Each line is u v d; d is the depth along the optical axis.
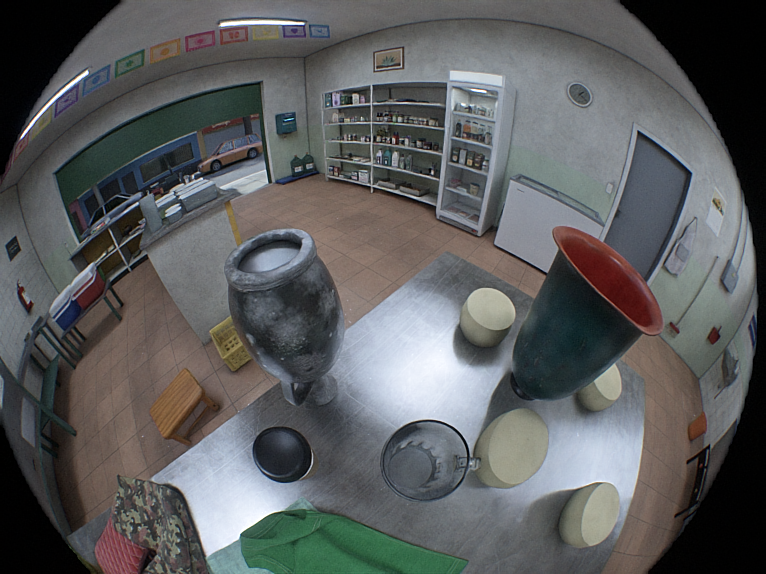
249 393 1.210
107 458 0.560
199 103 2.207
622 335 0.125
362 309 1.712
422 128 2.645
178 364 1.292
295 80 3.092
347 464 0.265
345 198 3.356
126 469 0.591
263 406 0.322
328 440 0.290
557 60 0.820
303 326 0.178
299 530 0.168
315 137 4.135
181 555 0.085
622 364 0.319
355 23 1.510
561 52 0.702
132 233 2.167
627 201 1.228
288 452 0.189
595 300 0.143
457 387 0.348
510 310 0.371
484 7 0.687
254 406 0.320
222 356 1.200
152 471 0.677
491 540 0.157
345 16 1.285
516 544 0.140
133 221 2.277
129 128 1.436
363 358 0.394
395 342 0.417
